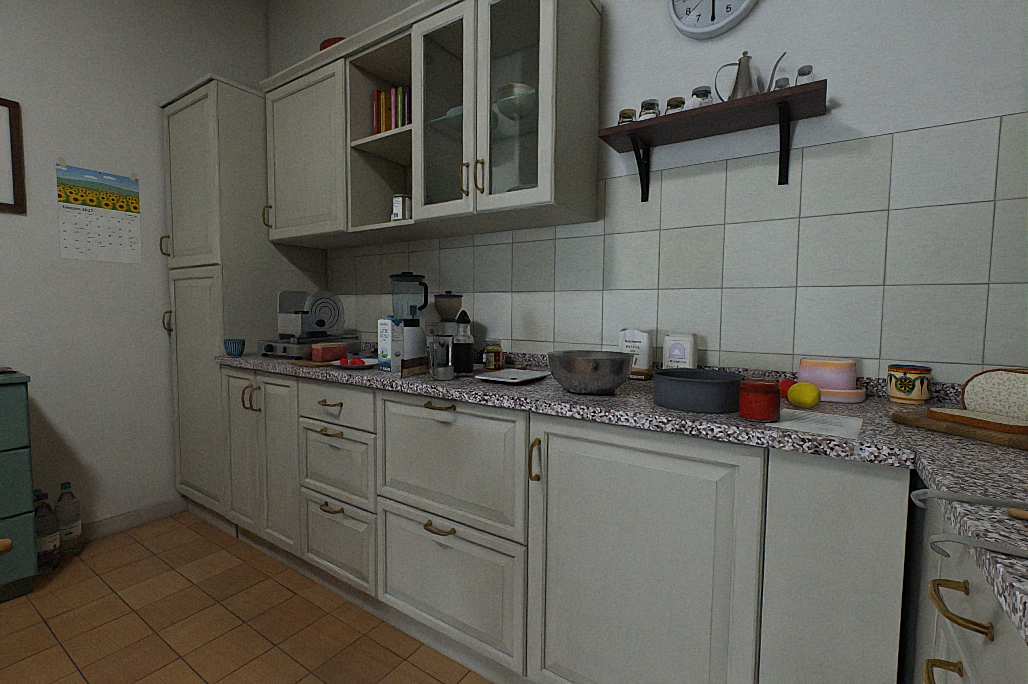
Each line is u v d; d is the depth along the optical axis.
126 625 1.621
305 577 1.920
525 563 1.235
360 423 1.583
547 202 1.411
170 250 2.386
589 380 1.185
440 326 1.756
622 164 1.616
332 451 1.683
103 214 2.194
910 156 1.193
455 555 1.369
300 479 1.806
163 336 2.418
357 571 1.638
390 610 1.630
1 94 1.908
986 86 1.110
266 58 2.801
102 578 1.901
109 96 2.196
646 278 1.588
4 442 1.689
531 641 1.228
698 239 1.488
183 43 2.438
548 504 1.190
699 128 1.389
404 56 1.872
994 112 1.104
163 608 1.715
